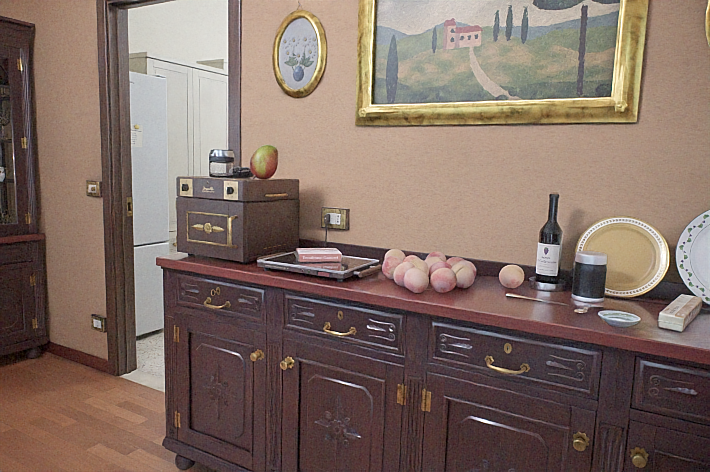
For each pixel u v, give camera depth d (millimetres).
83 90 2983
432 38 1919
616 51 1603
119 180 2963
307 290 1693
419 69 1956
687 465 1233
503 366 1423
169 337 2094
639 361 1255
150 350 3515
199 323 2004
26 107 3134
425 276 1567
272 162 1962
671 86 1570
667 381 1229
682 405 1218
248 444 1948
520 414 1412
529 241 1823
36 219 3249
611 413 1298
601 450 1316
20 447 2305
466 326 1465
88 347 3208
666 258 1581
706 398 1193
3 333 3126
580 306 1492
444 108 1890
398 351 1577
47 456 2242
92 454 2268
